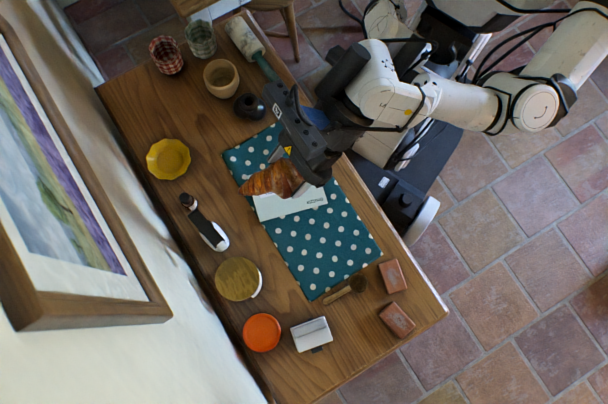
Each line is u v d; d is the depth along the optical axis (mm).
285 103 716
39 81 664
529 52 2133
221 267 1021
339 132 790
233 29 1216
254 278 1019
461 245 1940
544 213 1979
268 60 1253
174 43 1173
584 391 1836
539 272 1928
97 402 329
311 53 2097
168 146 1186
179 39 2090
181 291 870
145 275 611
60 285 369
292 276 1138
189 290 959
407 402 1807
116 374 386
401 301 1134
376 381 1820
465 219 1963
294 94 682
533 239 1956
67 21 1876
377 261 1152
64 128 650
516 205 1983
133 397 392
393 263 1135
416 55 957
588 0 807
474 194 1988
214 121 1213
